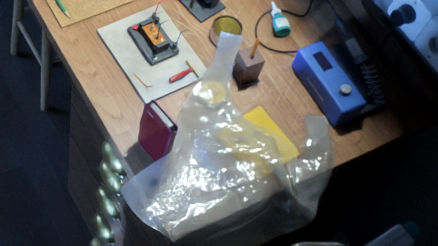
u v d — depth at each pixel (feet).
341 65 4.881
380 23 4.922
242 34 5.048
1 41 8.097
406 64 4.846
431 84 4.707
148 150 4.576
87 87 4.824
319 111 4.783
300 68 4.818
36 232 7.093
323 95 4.682
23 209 7.198
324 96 4.676
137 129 4.689
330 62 4.710
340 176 5.168
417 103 4.829
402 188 5.520
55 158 7.460
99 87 4.826
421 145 5.134
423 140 5.095
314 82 4.723
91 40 4.995
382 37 4.958
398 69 4.936
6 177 7.351
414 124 4.756
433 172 5.129
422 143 5.116
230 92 4.833
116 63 4.915
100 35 4.989
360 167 5.213
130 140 4.652
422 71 4.746
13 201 7.233
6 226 7.112
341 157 4.633
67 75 7.916
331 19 5.125
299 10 5.154
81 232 7.102
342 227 6.528
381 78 4.911
